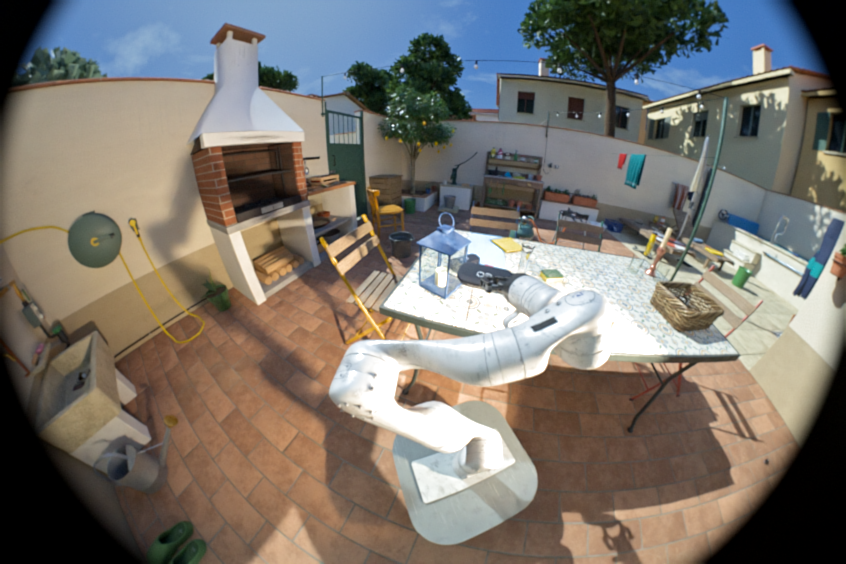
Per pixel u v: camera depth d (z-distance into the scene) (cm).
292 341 122.0
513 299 34.7
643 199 330.0
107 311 52.7
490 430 35.2
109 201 55.8
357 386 20.6
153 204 89.0
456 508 32.2
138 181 74.8
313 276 200.9
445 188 455.4
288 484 43.7
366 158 371.1
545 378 98.7
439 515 30.4
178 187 107.0
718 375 50.9
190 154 108.3
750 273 101.8
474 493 36.2
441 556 24.5
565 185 397.7
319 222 250.8
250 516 25.2
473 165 458.9
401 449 51.2
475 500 34.0
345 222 263.2
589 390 84.4
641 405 64.0
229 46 91.6
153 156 82.0
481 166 453.2
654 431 47.3
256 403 75.4
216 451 44.1
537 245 113.8
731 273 156.4
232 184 148.7
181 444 37.7
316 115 237.3
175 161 100.0
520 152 409.3
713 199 237.1
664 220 292.5
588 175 368.9
